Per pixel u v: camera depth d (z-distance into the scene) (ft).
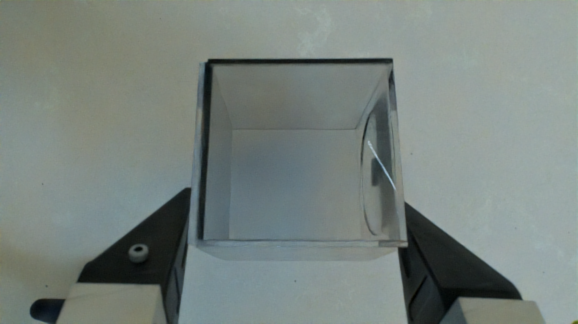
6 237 0.944
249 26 0.872
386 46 0.840
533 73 0.808
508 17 0.812
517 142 0.813
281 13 0.864
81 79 0.918
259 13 0.869
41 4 0.926
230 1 0.876
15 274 0.943
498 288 0.448
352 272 0.854
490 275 0.466
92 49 0.914
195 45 0.886
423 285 0.484
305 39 0.859
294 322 0.870
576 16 0.798
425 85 0.832
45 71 0.927
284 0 0.863
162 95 0.897
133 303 0.365
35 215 0.935
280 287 0.872
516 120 0.813
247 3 0.872
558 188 0.806
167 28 0.893
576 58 0.799
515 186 0.815
